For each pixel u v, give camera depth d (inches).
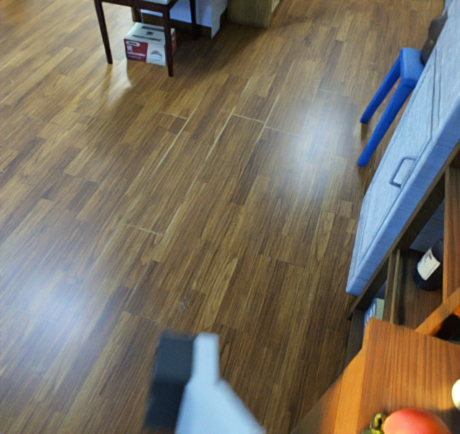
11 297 58.86
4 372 52.50
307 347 56.23
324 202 72.49
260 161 78.13
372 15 116.51
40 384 51.80
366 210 64.93
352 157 79.94
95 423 49.35
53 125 81.87
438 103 39.19
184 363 3.75
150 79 92.86
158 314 58.23
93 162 76.05
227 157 78.41
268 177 75.64
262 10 105.40
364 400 20.46
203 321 57.88
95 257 63.54
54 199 70.25
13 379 52.03
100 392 51.52
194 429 3.52
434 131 37.71
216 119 85.21
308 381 53.45
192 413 3.53
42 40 100.90
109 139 80.07
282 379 53.46
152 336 56.23
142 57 96.15
